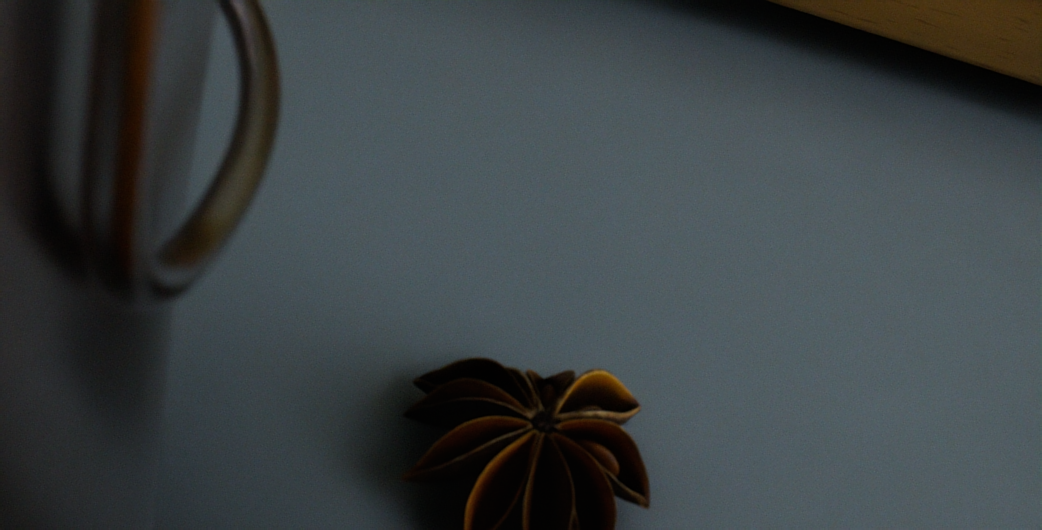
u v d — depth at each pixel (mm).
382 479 124
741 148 206
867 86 242
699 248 178
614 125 199
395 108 182
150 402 71
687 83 219
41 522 55
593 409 133
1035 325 189
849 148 218
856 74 245
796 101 227
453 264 157
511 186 176
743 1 257
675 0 246
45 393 51
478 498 119
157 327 68
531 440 125
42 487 54
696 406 149
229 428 122
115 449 64
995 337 183
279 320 138
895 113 236
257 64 75
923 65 260
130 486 70
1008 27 238
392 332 143
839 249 190
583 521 124
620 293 163
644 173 190
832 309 176
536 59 208
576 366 148
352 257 151
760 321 168
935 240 201
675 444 142
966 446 159
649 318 161
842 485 145
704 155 200
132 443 68
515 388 129
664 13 240
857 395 161
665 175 191
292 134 168
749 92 224
